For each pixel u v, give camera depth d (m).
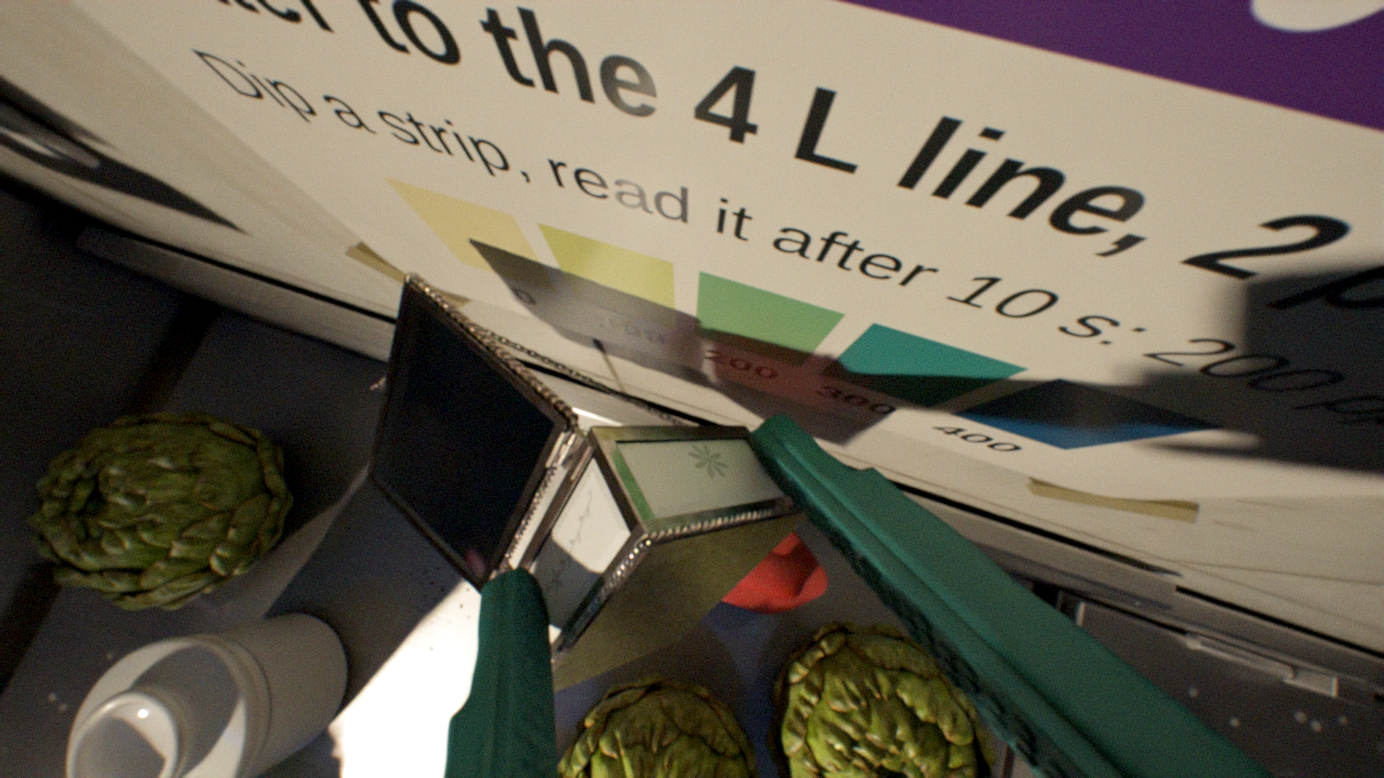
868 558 0.085
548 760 0.091
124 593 0.307
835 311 0.100
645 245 0.100
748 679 0.338
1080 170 0.052
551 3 0.054
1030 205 0.059
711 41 0.052
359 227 0.148
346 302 0.304
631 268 0.113
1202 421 0.094
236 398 0.390
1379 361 0.064
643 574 0.102
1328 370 0.069
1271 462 0.101
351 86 0.081
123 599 0.294
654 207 0.086
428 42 0.065
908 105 0.051
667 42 0.054
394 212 0.128
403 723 0.337
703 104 0.060
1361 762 0.306
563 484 0.121
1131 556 0.258
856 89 0.052
